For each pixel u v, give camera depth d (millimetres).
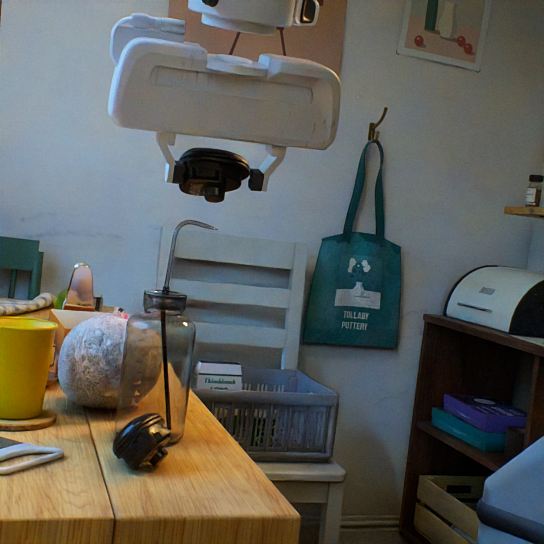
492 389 2400
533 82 2409
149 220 2057
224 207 2121
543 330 2036
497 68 2364
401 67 2259
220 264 2131
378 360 2317
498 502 1084
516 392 2411
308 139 687
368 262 2232
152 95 636
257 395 1694
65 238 1991
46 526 580
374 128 2229
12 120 1926
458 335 2344
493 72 2361
